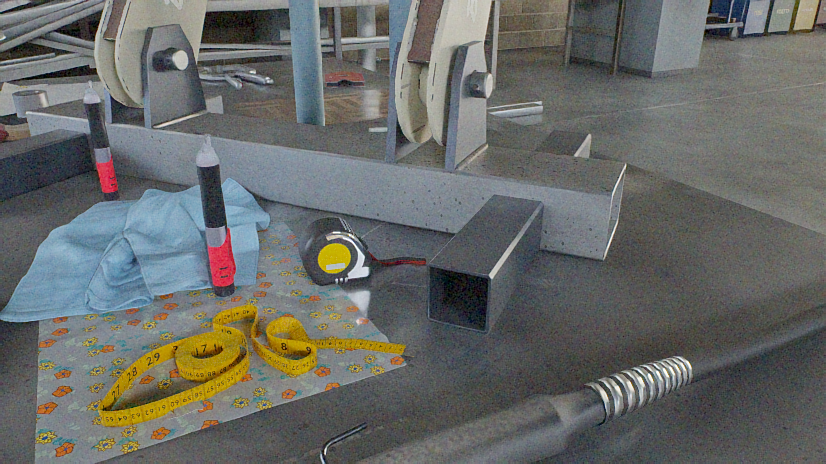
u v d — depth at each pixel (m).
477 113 0.762
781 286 0.634
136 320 0.571
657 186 0.908
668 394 0.478
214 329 0.546
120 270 0.647
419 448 0.373
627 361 0.517
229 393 0.478
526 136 1.157
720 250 0.711
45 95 1.238
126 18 0.848
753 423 0.449
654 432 0.440
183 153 0.883
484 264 0.547
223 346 0.515
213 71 1.796
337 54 4.657
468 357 0.522
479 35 0.785
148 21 0.882
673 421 0.451
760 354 0.503
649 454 0.421
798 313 0.548
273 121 0.932
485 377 0.498
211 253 0.593
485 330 0.552
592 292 0.623
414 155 0.775
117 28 0.854
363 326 0.564
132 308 0.592
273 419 0.452
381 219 0.784
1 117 1.289
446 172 0.723
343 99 1.447
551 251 0.706
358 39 4.825
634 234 0.752
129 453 0.422
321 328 0.561
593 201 0.663
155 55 0.877
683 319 0.577
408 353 0.524
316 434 0.438
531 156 0.771
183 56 0.900
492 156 0.771
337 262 0.622
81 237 0.720
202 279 0.612
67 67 4.055
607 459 0.417
